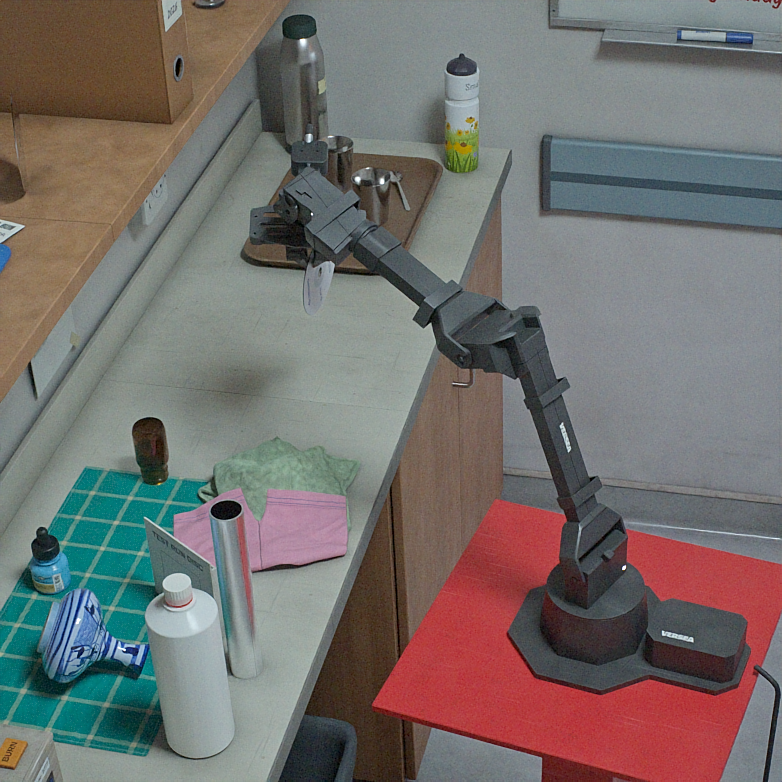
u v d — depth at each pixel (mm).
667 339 3418
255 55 3265
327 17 3185
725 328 3371
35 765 1664
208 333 2727
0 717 2051
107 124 2114
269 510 2326
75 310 2550
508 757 3165
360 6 3156
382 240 2078
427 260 2880
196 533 2318
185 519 2344
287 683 2082
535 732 2042
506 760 3159
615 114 3161
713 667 2070
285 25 3073
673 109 3127
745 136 3123
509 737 2037
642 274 3345
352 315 2751
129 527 2338
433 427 2820
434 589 2982
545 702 2082
